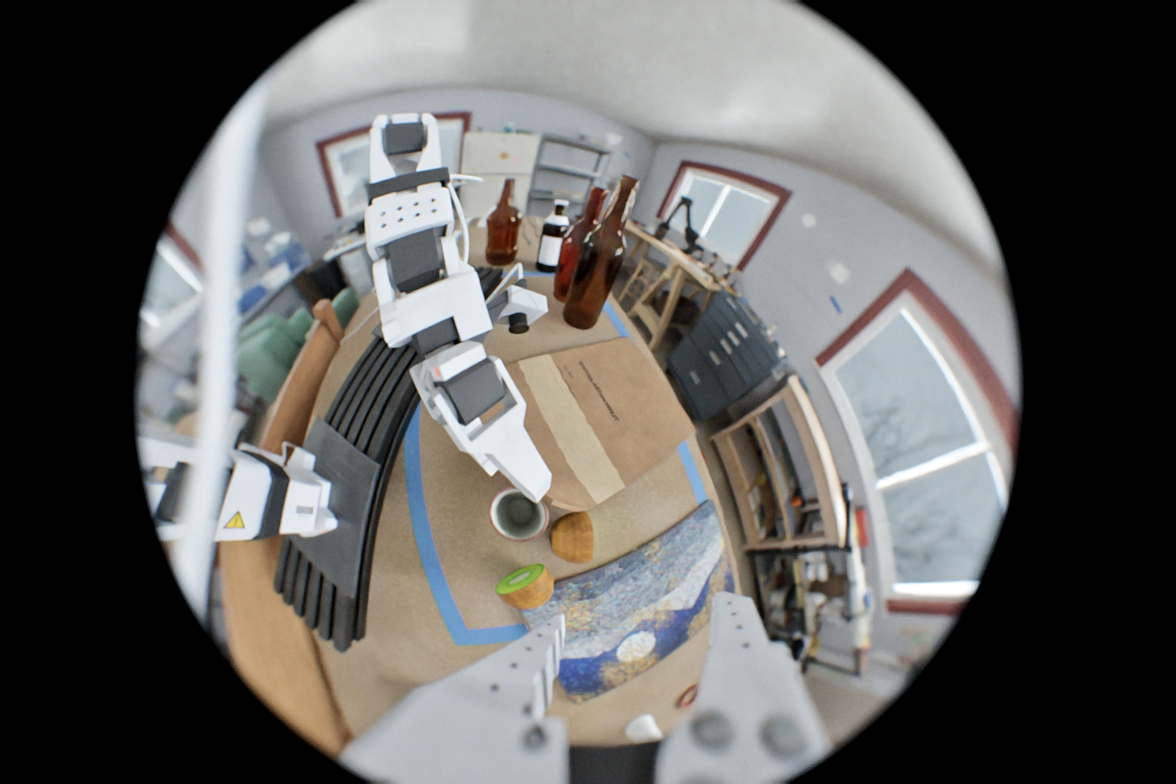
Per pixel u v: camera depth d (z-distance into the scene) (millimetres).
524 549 153
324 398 133
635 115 619
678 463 250
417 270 67
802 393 723
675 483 232
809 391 803
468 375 83
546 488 115
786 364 1000
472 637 67
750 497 960
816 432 540
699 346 1208
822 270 464
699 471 250
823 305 556
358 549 57
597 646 85
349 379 139
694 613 113
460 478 175
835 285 407
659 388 311
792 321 866
